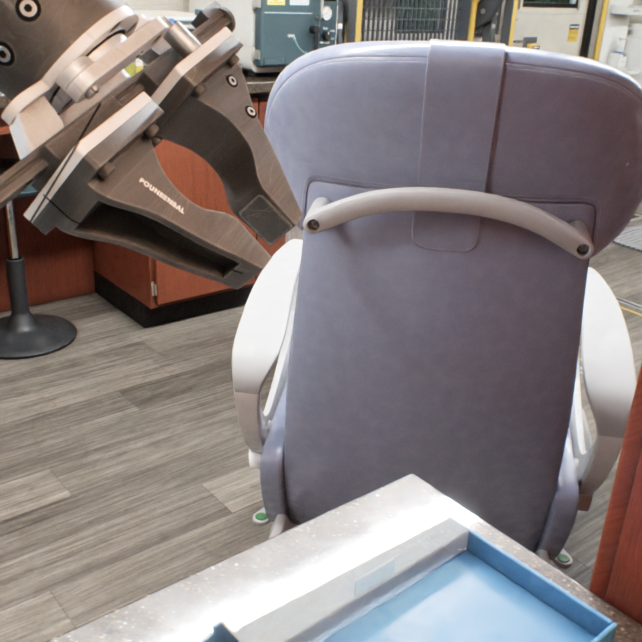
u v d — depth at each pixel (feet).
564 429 4.581
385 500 2.015
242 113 1.082
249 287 10.895
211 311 10.627
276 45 9.635
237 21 9.743
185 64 0.997
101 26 0.914
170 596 1.674
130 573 6.025
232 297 10.769
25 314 9.462
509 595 1.656
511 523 4.995
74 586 5.872
